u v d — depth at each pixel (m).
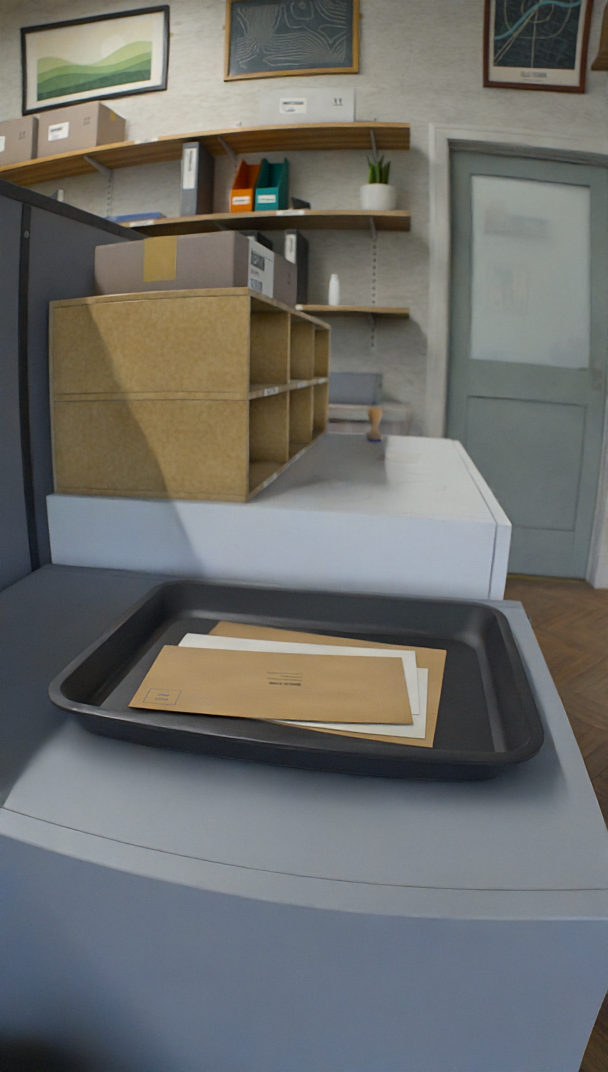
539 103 2.195
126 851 0.314
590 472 2.715
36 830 0.320
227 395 0.720
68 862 0.307
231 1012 0.328
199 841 0.328
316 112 2.127
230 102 2.422
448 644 0.581
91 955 0.335
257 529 0.743
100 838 0.322
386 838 0.334
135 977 0.333
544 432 2.720
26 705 0.456
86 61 2.440
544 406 2.688
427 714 0.461
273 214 2.267
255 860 0.315
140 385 0.734
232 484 0.749
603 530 2.671
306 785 0.384
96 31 2.391
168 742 0.406
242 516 0.742
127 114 2.505
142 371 0.729
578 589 2.724
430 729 0.440
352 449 1.223
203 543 0.760
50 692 0.415
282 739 0.377
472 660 0.549
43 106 2.527
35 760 0.388
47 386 0.782
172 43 2.368
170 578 0.754
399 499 0.794
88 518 0.779
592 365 2.580
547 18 2.076
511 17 2.099
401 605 0.609
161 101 2.464
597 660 2.029
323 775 0.395
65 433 0.769
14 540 0.737
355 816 0.354
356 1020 0.310
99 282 0.765
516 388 2.678
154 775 0.386
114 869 0.301
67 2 2.381
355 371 2.696
